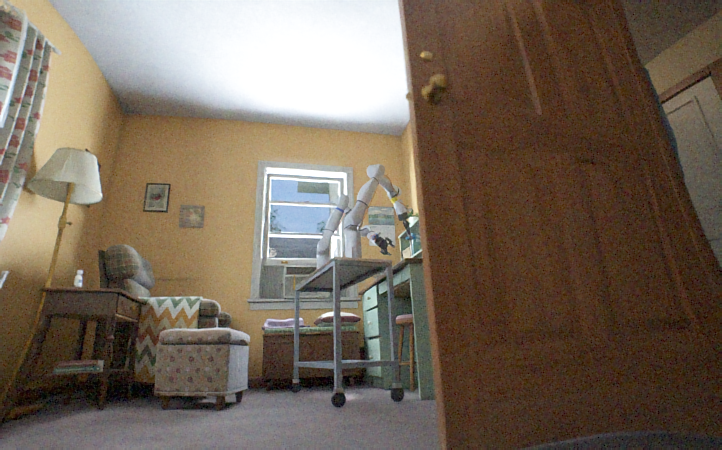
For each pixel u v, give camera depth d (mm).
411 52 1115
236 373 1979
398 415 1509
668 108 2834
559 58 1300
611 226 1104
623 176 1192
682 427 943
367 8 2686
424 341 2041
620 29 1532
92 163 2346
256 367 3213
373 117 3965
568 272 1014
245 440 1114
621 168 1210
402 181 4127
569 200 1089
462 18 1229
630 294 1042
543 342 927
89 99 2914
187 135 3746
